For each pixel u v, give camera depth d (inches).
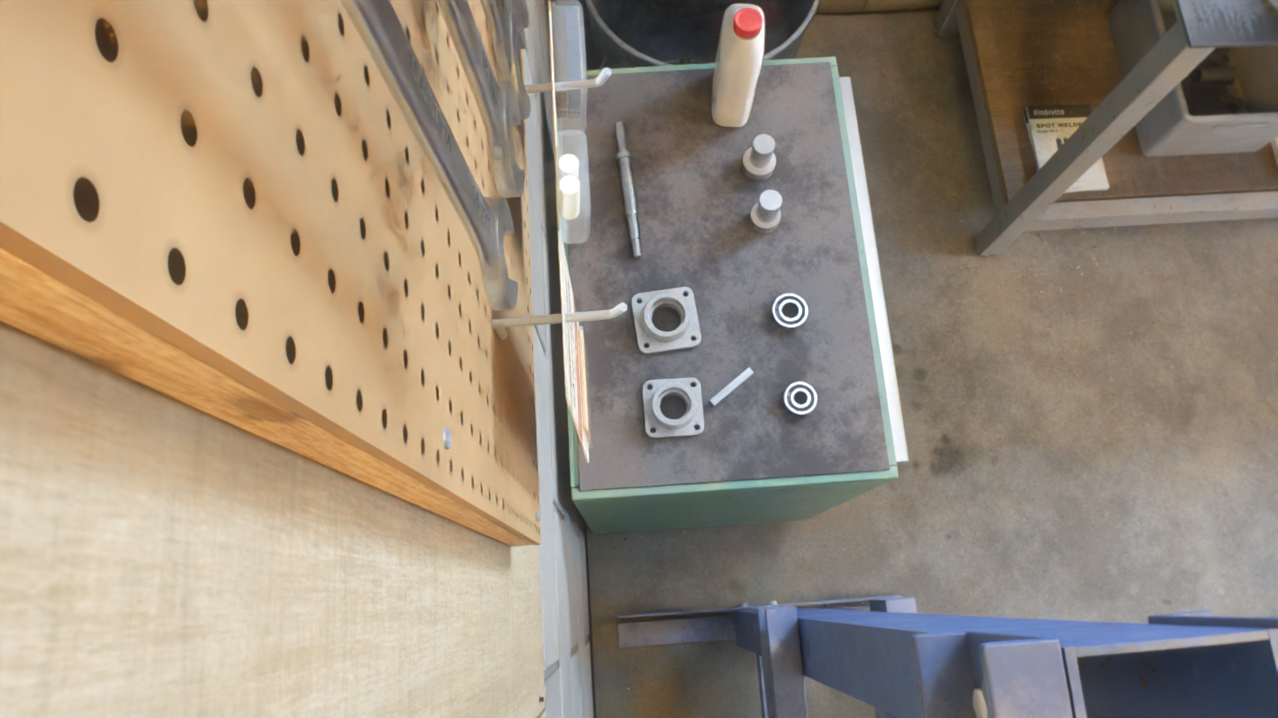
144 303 5.23
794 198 53.08
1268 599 74.49
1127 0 77.69
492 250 10.21
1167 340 80.88
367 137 10.47
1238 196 76.34
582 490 48.30
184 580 7.49
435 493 14.26
